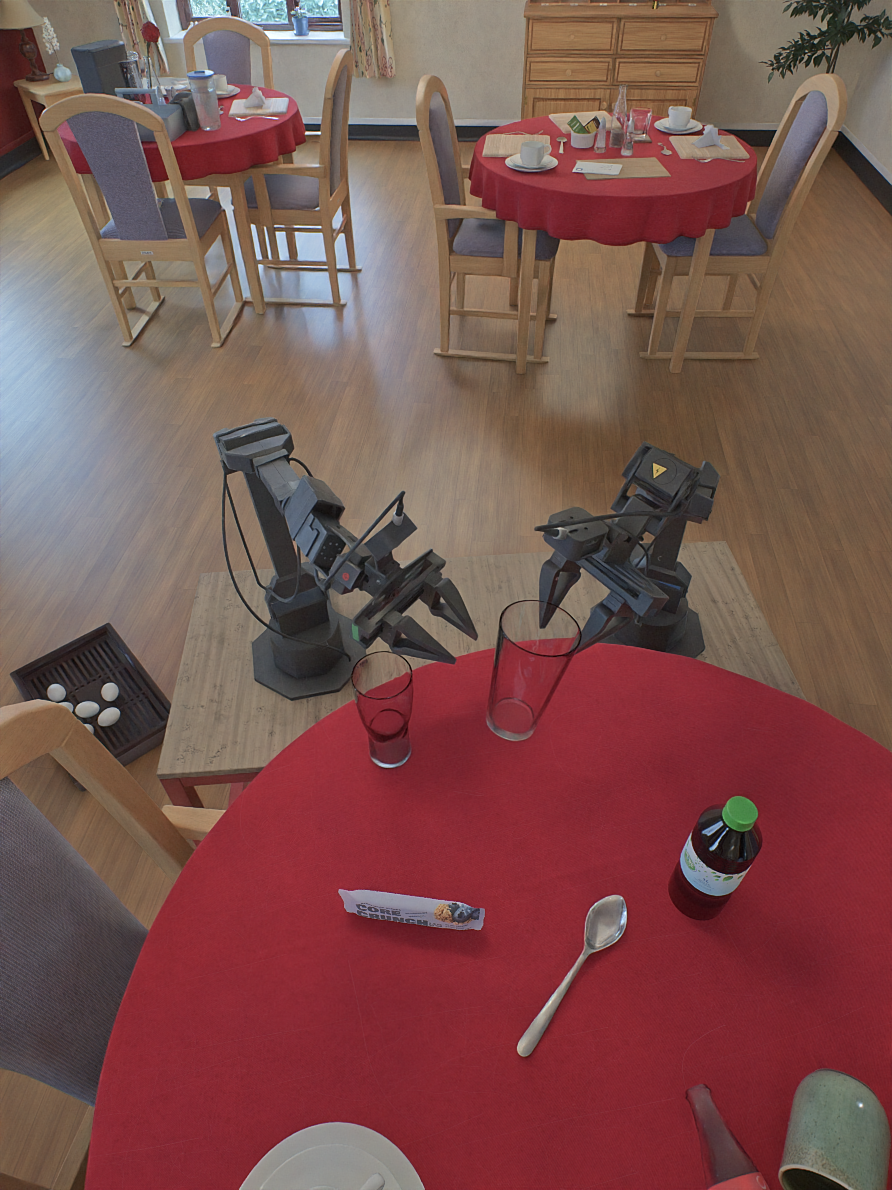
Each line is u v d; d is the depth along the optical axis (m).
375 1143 0.695
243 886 0.880
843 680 2.021
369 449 2.800
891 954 0.818
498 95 5.306
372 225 4.378
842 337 3.360
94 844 1.720
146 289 3.804
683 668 1.098
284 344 3.380
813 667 2.053
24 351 3.365
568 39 4.671
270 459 1.054
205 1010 0.788
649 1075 0.742
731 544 2.407
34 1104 1.370
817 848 0.903
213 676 1.352
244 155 3.080
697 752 0.999
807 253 4.016
